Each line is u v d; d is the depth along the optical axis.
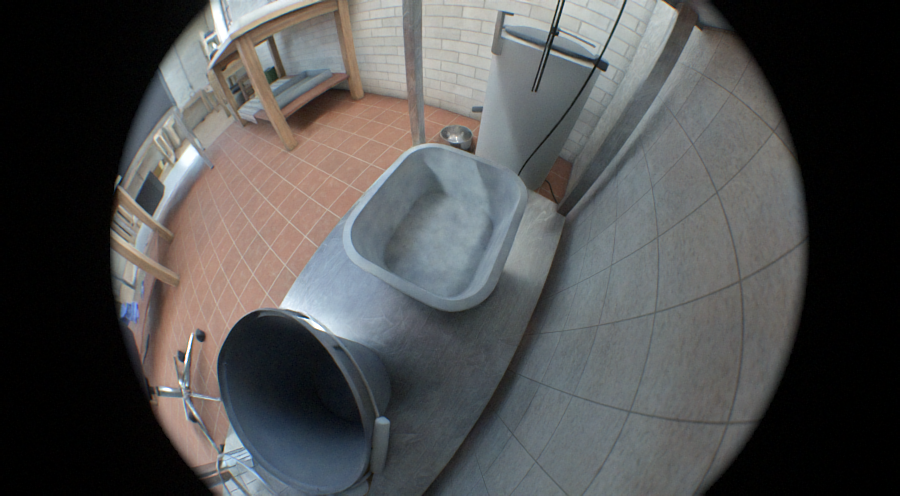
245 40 0.267
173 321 0.379
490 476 0.205
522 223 0.591
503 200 0.518
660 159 0.228
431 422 0.358
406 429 0.344
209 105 1.644
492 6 0.509
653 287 0.175
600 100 0.665
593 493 0.066
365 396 0.204
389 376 0.397
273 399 0.219
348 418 0.334
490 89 0.564
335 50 0.959
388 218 0.500
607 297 0.266
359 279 0.487
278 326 0.242
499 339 0.453
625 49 0.404
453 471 0.309
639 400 0.110
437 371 0.413
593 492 0.067
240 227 0.717
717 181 0.099
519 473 0.167
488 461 0.248
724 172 0.087
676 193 0.176
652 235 0.211
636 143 0.331
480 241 0.552
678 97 0.169
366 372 0.262
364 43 0.872
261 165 0.907
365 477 0.135
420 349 0.432
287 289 0.633
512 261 0.539
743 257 0.058
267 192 0.818
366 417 0.164
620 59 0.454
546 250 0.560
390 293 0.480
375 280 0.490
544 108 0.494
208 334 0.457
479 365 0.425
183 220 0.676
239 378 0.167
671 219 0.177
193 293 0.509
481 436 0.349
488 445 0.295
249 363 0.199
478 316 0.474
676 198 0.174
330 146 0.971
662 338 0.127
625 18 0.288
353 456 0.189
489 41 0.678
